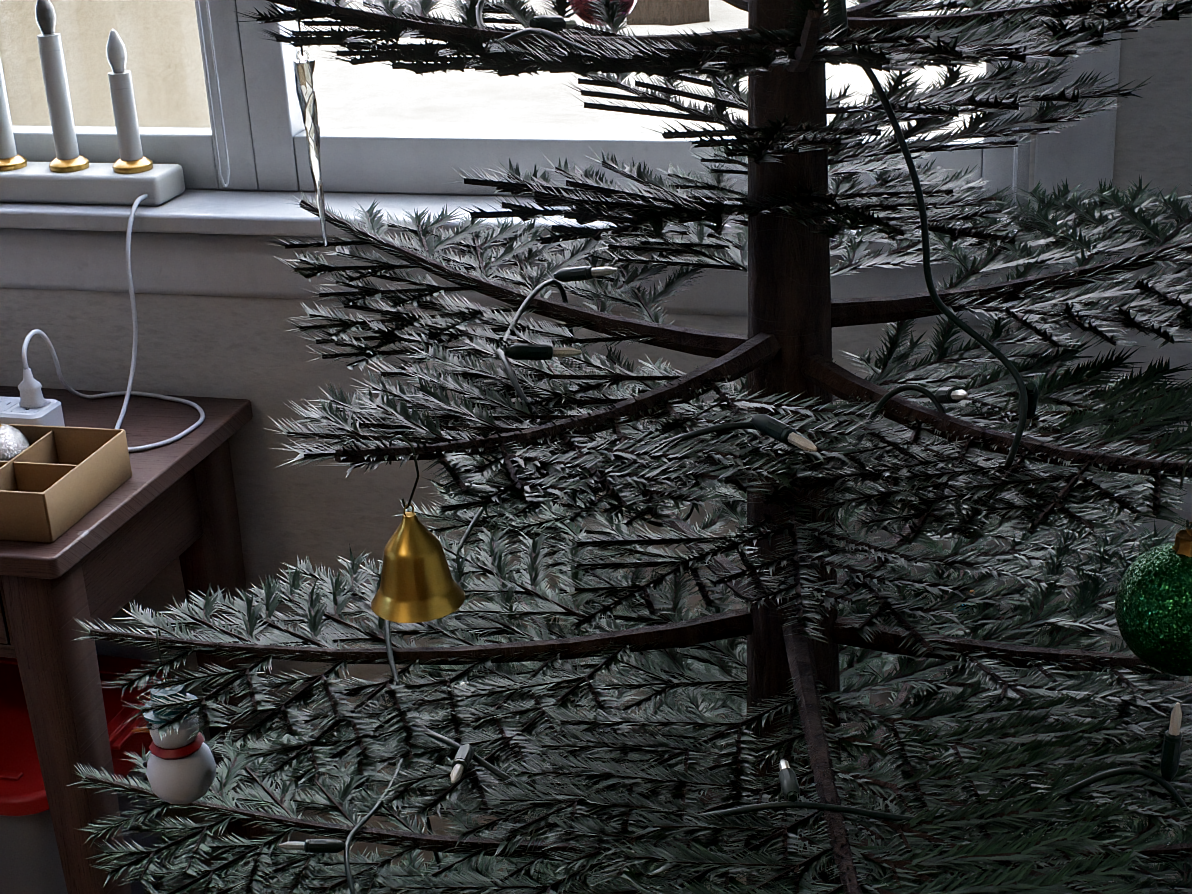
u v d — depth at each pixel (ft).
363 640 3.651
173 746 3.530
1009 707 3.241
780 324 3.388
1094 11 2.921
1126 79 5.339
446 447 2.724
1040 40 2.696
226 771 4.185
